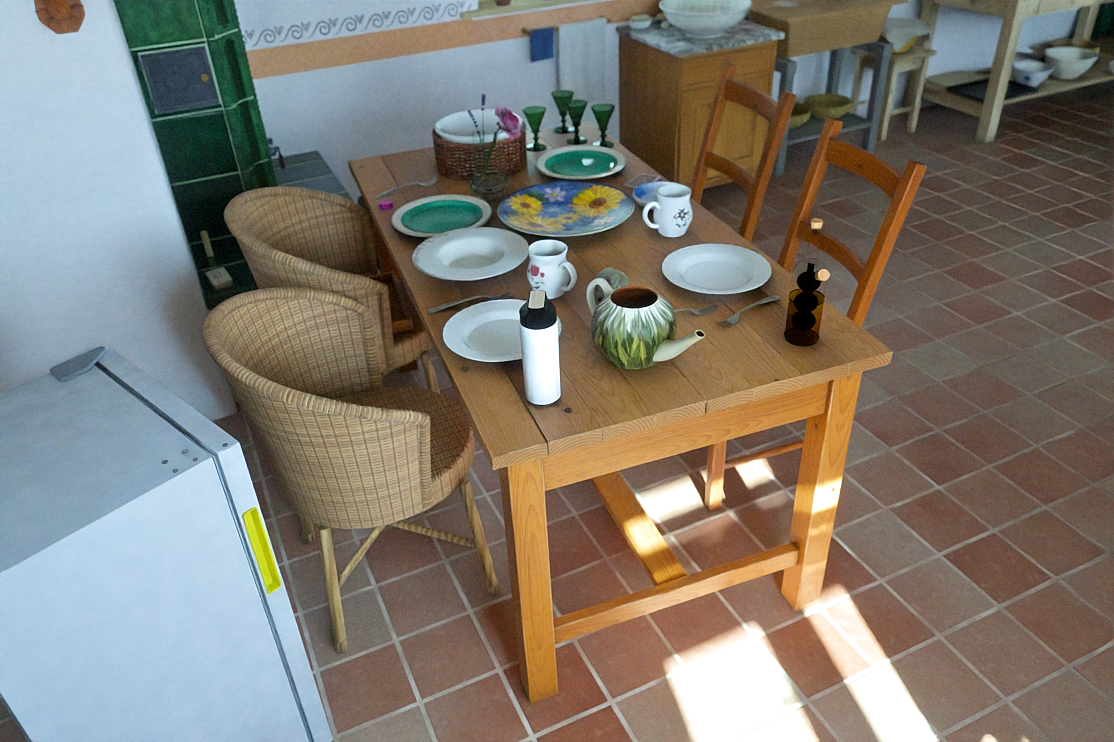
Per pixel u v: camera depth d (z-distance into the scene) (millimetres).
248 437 2854
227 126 2964
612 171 2517
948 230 3894
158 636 1451
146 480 1363
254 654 1633
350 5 3649
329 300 2157
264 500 2592
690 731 1901
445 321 1900
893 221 2118
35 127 2297
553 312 1527
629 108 4317
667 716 1934
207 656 1548
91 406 1540
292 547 2423
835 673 2006
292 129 3799
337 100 3819
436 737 1917
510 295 1969
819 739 1871
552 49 4045
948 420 2764
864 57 4805
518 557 1710
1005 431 2706
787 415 1785
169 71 2793
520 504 1637
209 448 1429
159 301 2666
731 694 1973
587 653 2083
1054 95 5400
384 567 2345
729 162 2882
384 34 3765
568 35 4048
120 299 2613
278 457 1861
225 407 2940
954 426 2737
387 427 1768
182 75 2817
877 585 2217
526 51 4077
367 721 1957
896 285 3500
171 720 1537
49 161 2350
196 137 2936
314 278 2231
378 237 2831
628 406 1611
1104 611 2118
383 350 2443
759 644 2085
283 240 2616
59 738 1376
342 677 2058
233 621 1565
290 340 2130
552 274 1915
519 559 1714
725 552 2335
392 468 1855
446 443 2076
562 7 4045
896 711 1919
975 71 5375
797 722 1907
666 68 3908
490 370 1732
